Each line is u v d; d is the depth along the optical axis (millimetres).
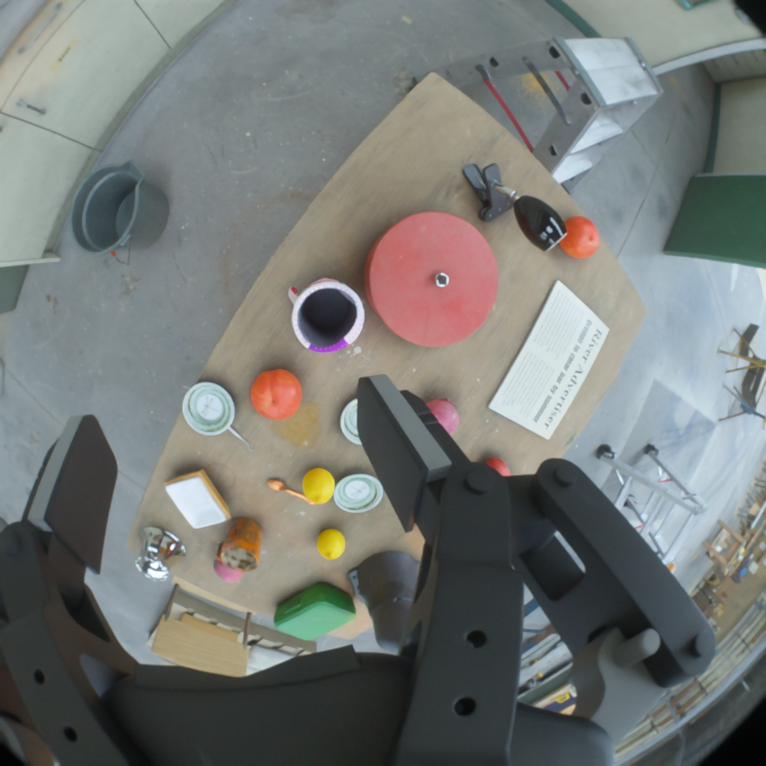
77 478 54
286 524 667
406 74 1022
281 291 534
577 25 882
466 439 653
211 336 1257
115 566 1570
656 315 1479
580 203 1252
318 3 850
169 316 1211
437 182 508
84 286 1112
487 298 485
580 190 1233
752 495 3422
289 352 564
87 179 746
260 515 654
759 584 2634
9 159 443
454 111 469
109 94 671
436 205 519
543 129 1133
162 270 1155
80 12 242
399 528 703
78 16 251
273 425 598
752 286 1588
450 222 447
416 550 732
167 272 1161
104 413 1284
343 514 673
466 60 689
